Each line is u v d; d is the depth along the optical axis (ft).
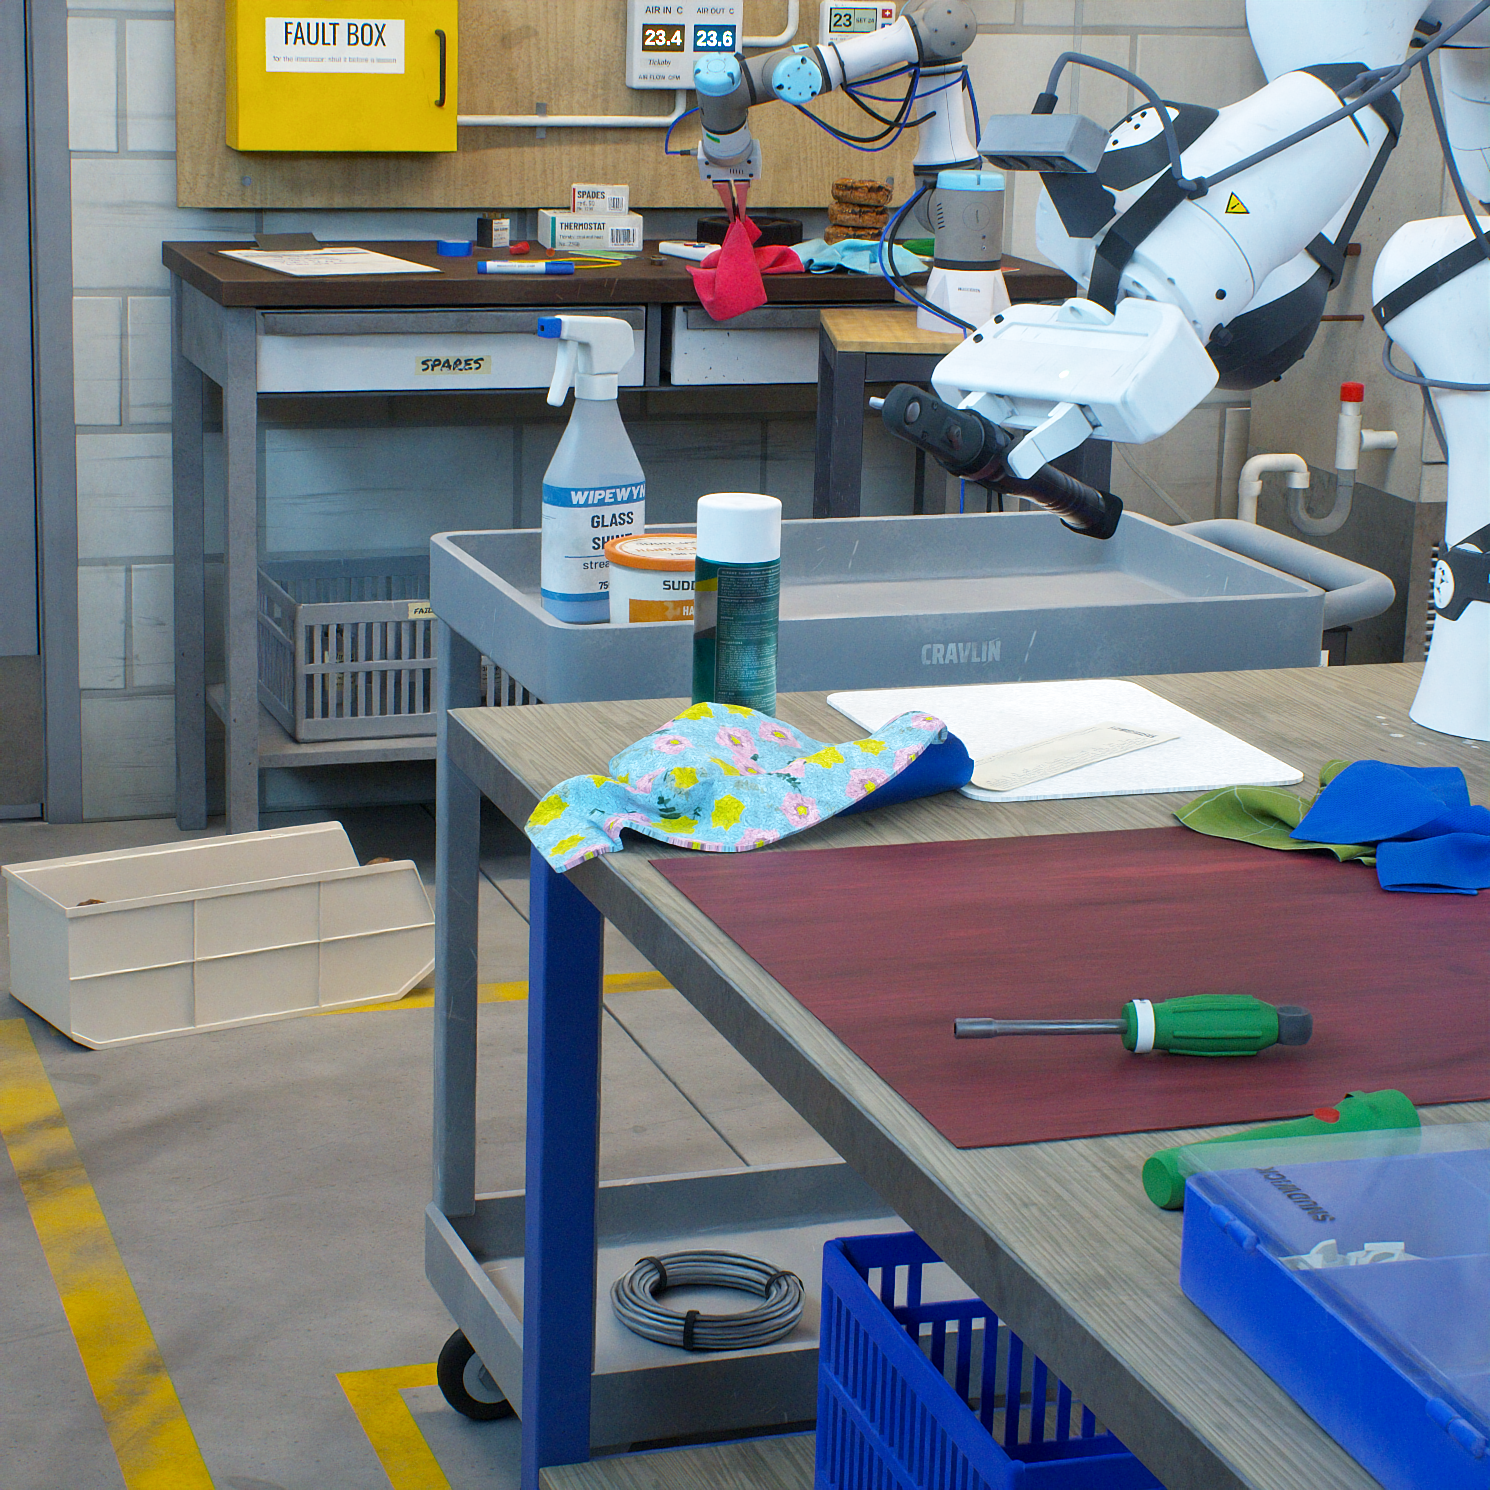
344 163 16.631
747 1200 11.083
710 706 7.987
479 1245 10.801
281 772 17.470
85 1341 11.203
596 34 16.875
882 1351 8.140
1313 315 6.989
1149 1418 4.877
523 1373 8.974
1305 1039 6.232
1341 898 7.233
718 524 8.106
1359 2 7.190
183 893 13.974
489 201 16.904
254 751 15.688
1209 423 18.669
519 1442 10.580
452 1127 10.601
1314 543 17.822
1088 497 6.757
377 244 16.682
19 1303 11.482
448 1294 10.444
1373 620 17.275
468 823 10.379
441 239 17.073
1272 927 7.015
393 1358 11.147
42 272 16.495
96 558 16.909
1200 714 8.839
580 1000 8.629
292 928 14.310
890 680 9.333
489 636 9.591
